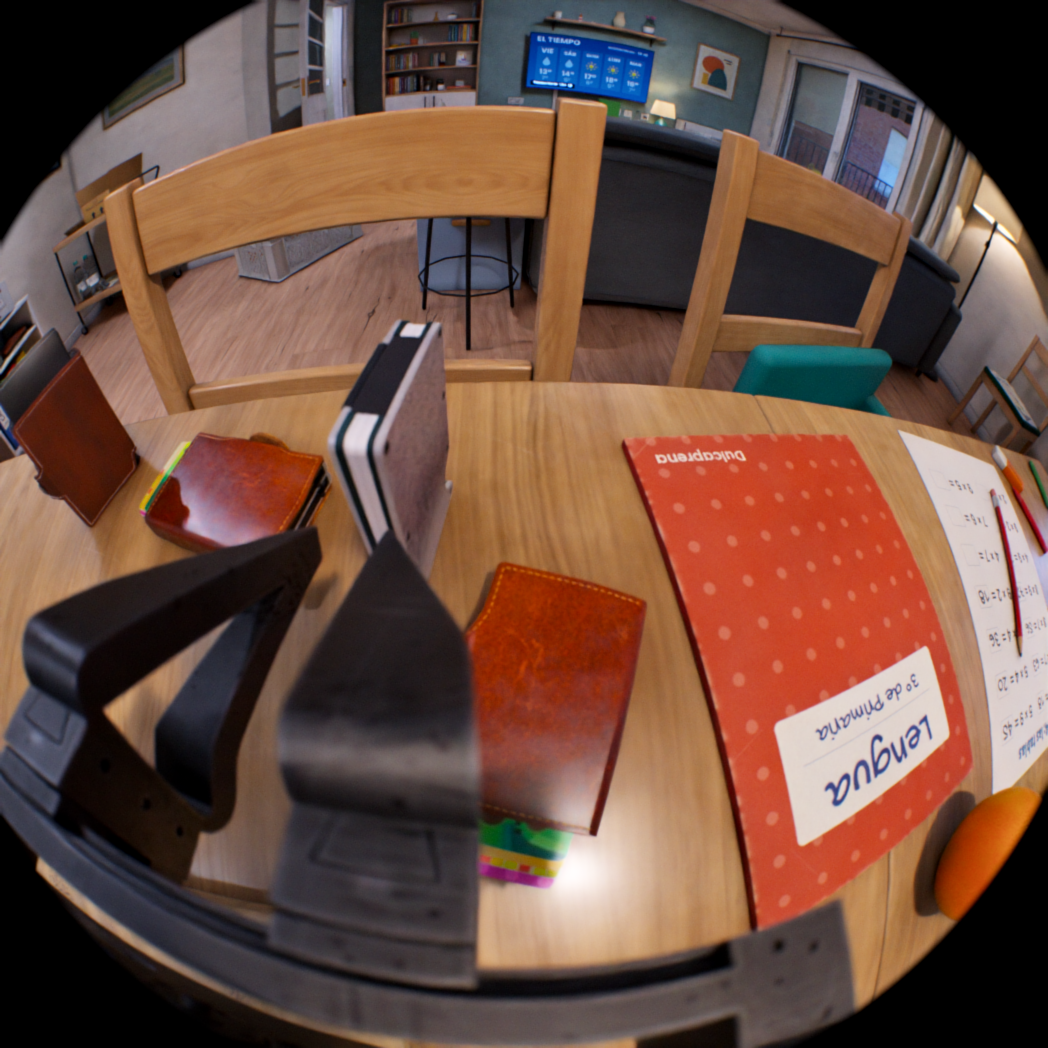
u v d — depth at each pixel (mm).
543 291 312
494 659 145
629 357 1476
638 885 120
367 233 2029
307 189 229
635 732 152
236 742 73
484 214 266
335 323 1516
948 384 1859
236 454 185
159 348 298
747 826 126
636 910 114
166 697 140
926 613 174
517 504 201
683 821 133
